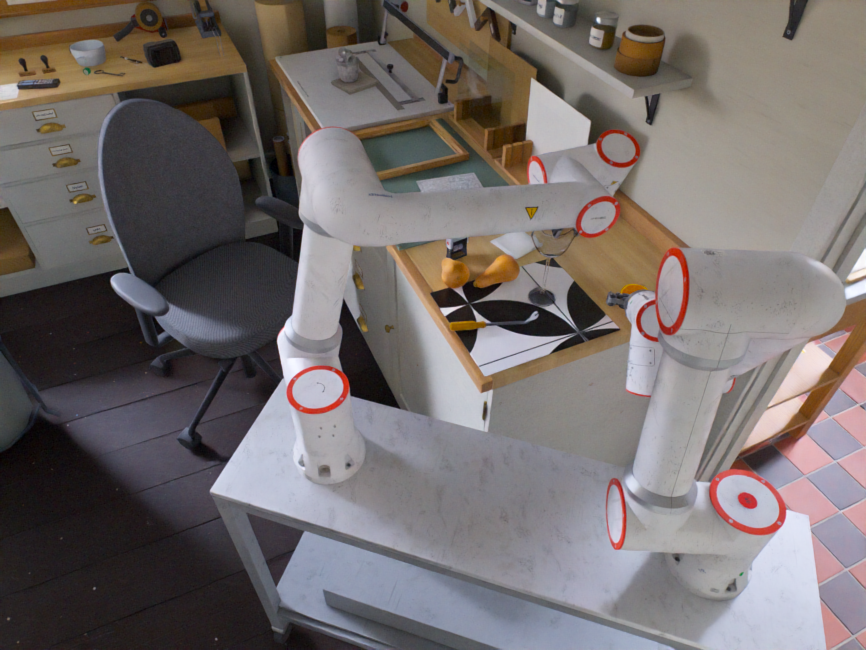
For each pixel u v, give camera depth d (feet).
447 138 6.776
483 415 4.707
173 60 8.541
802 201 4.151
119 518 6.770
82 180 8.629
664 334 2.757
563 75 6.191
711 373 2.711
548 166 3.517
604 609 3.519
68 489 7.023
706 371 2.706
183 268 7.187
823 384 6.709
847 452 7.454
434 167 6.427
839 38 3.632
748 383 4.999
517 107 6.673
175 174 6.674
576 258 5.367
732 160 4.584
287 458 4.230
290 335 3.950
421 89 7.708
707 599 3.564
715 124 4.634
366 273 7.110
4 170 8.141
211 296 6.807
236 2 9.751
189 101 10.307
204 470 7.213
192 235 7.227
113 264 9.772
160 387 8.113
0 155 8.008
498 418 4.723
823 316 2.516
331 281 3.652
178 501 6.923
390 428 4.417
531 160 3.636
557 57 6.198
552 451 4.286
